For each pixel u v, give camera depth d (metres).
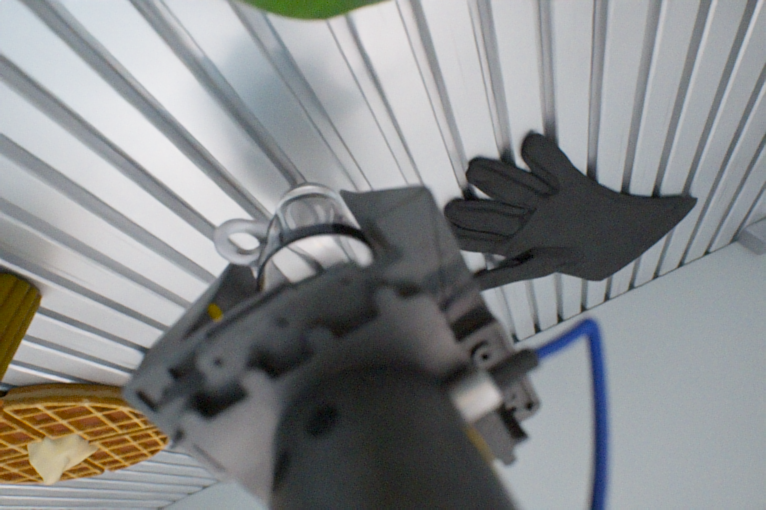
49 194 0.169
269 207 0.207
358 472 0.063
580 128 0.227
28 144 0.152
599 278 0.367
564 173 0.240
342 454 0.067
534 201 0.253
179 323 0.122
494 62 0.184
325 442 0.072
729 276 0.392
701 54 0.211
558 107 0.211
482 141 0.214
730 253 0.404
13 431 0.270
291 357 0.093
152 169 0.173
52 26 0.129
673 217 0.317
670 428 0.344
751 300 0.372
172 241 0.206
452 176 0.227
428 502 0.057
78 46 0.136
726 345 0.360
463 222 0.248
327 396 0.084
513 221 0.263
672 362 0.372
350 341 0.088
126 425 0.318
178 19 0.135
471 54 0.174
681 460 0.328
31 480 0.340
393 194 0.117
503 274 0.306
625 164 0.276
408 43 0.163
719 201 0.336
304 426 0.080
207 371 0.090
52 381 0.267
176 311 0.249
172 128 0.172
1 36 0.126
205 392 0.091
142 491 0.485
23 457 0.305
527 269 0.301
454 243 0.111
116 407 0.285
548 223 0.273
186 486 0.514
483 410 0.092
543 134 0.223
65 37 0.132
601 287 0.402
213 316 0.125
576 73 0.197
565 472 0.360
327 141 0.200
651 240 0.332
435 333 0.092
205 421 0.088
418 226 0.107
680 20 0.191
